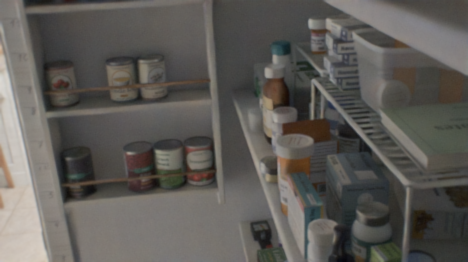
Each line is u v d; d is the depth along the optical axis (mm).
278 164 864
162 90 1322
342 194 687
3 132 3794
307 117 1196
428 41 257
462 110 659
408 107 677
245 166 1503
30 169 1427
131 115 1408
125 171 1463
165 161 1374
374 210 639
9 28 1277
